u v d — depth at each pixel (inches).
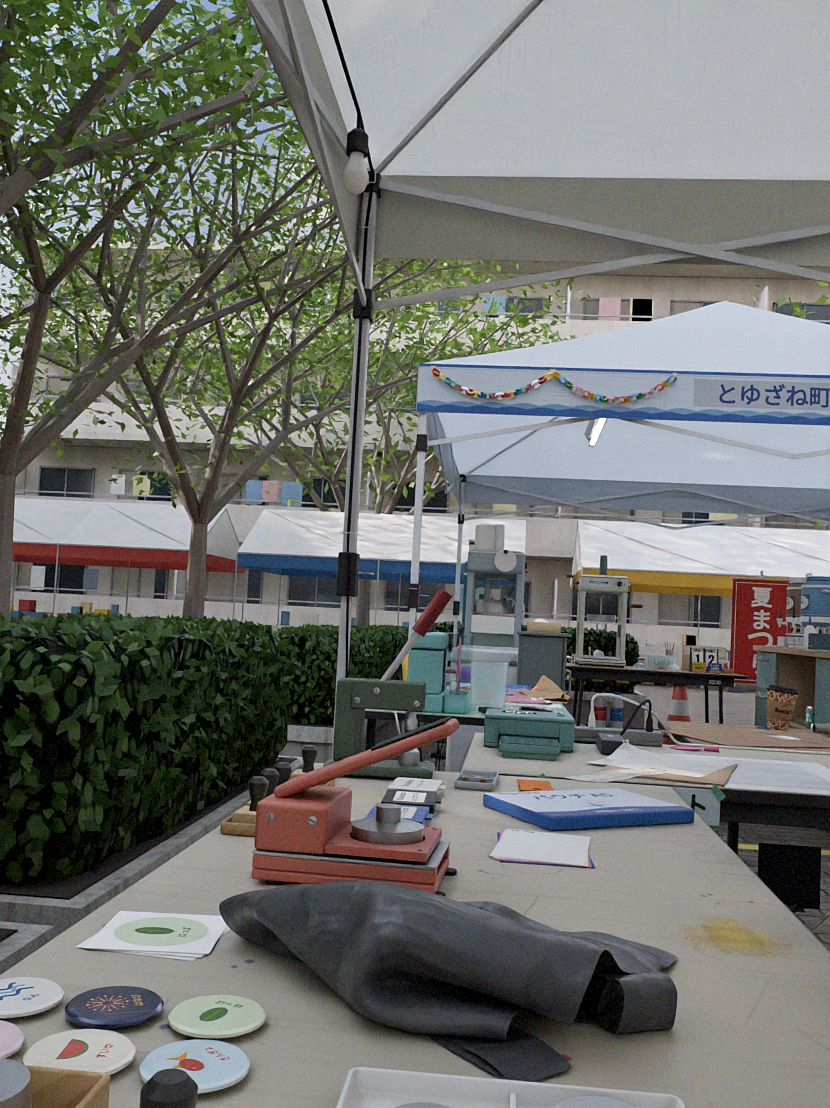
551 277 89.97
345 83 78.10
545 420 250.09
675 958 29.74
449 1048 22.82
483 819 49.83
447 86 84.17
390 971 24.23
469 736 162.66
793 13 75.65
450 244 92.02
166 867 37.45
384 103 82.76
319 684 172.15
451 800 54.64
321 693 171.43
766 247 89.38
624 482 274.90
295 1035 23.18
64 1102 18.92
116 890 68.03
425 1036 23.51
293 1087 20.63
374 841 36.16
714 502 272.34
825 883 153.90
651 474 270.65
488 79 83.32
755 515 270.16
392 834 36.12
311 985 26.35
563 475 275.15
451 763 162.66
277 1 60.74
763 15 76.08
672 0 75.95
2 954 53.78
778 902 37.13
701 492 271.47
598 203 91.02
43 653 68.38
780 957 30.74
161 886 34.88
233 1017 23.27
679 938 32.11
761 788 64.93
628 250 90.49
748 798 64.05
